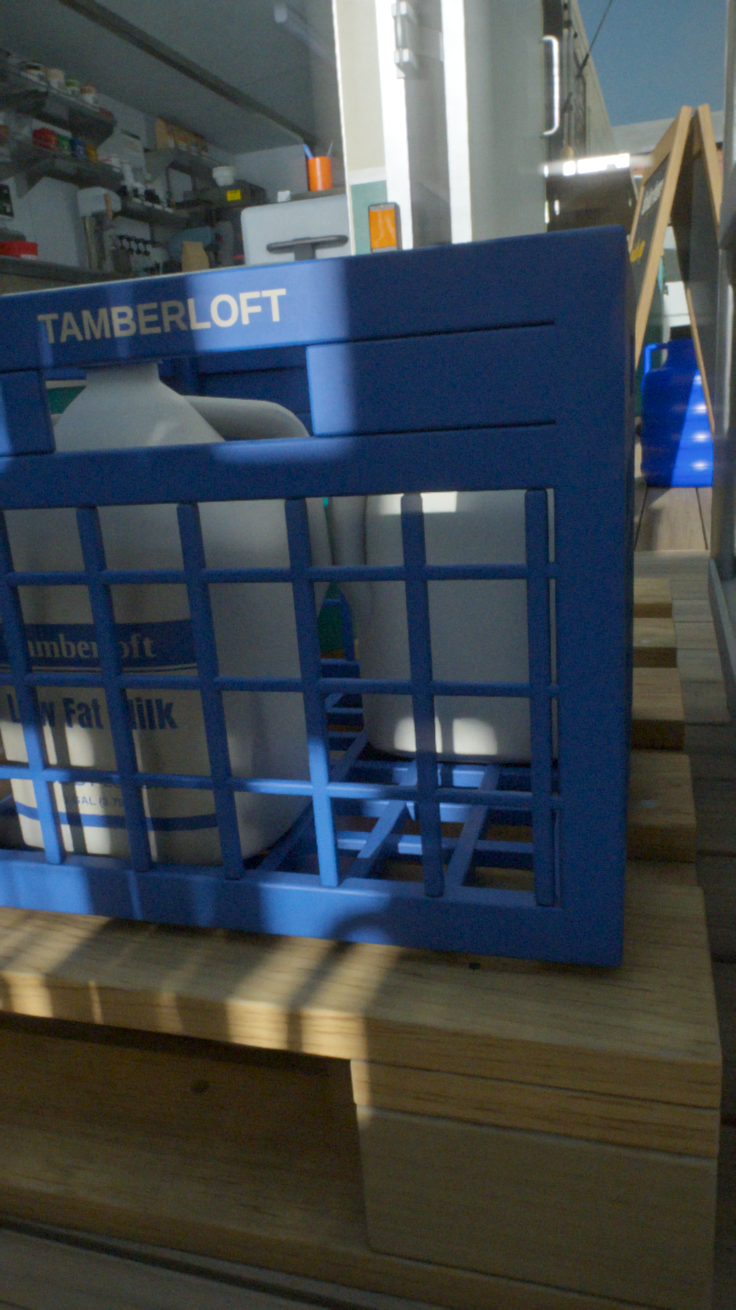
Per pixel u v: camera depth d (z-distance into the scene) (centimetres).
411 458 33.1
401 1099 37.2
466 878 42.7
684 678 116.3
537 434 31.7
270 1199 43.3
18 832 50.6
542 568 33.0
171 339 34.3
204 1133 47.5
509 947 37.9
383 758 61.4
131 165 523.2
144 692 41.4
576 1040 34.4
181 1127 48.0
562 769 35.0
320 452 34.0
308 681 36.8
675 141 179.8
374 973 39.2
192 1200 43.6
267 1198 43.4
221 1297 41.2
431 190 205.5
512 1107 35.9
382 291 31.7
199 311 33.7
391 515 51.3
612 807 34.9
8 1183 45.5
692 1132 34.0
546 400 31.3
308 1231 41.5
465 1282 39.2
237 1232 42.0
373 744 56.9
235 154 642.5
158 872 41.9
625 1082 34.2
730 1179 45.1
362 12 183.0
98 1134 47.9
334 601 70.7
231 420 47.3
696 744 96.3
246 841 44.4
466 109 185.7
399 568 34.5
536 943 37.5
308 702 37.1
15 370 36.5
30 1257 43.8
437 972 38.9
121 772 40.6
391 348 32.2
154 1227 43.4
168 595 40.2
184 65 464.0
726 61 87.4
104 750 42.8
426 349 31.9
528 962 39.1
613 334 30.2
